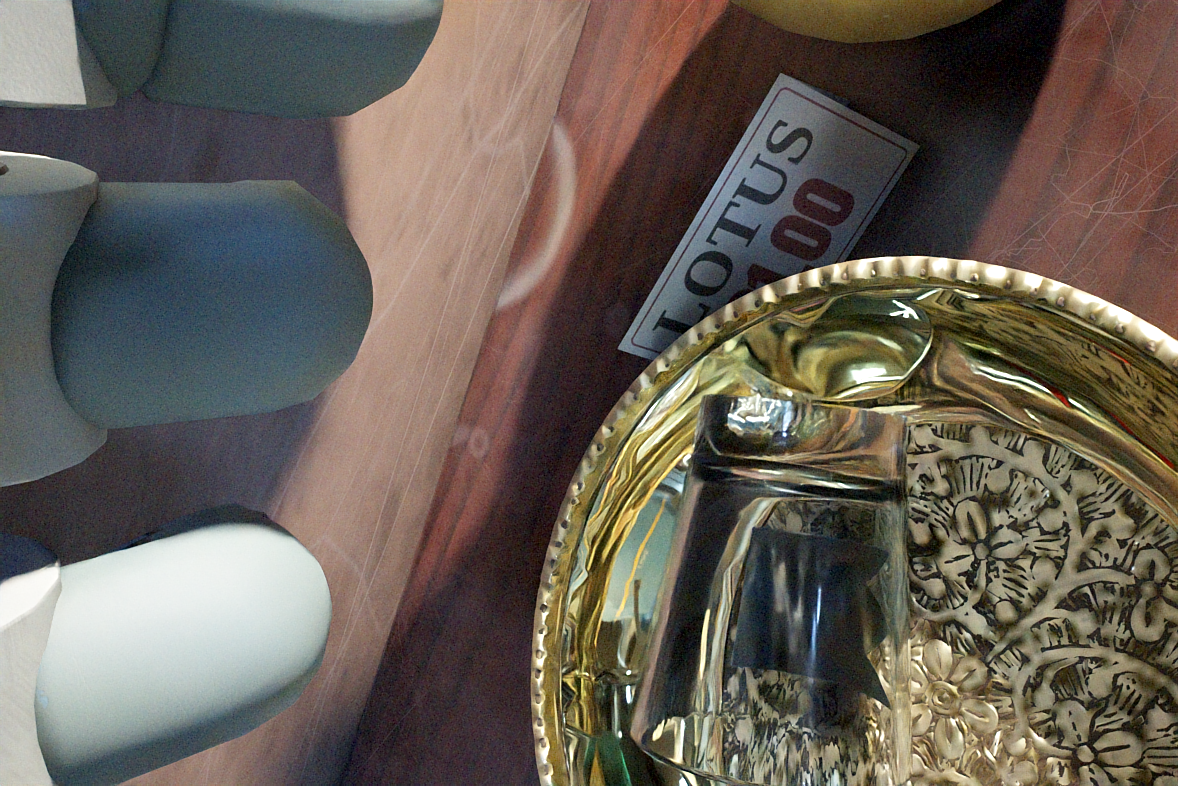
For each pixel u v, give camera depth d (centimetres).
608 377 26.0
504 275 28.9
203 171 23.3
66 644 9.8
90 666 9.9
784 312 19.6
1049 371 17.9
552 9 27.6
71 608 10.0
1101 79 18.7
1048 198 19.2
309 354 10.8
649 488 22.6
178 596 10.4
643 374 21.2
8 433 9.5
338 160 25.3
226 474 26.5
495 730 27.7
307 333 10.7
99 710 9.9
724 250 20.7
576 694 22.8
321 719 31.6
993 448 19.3
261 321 10.4
